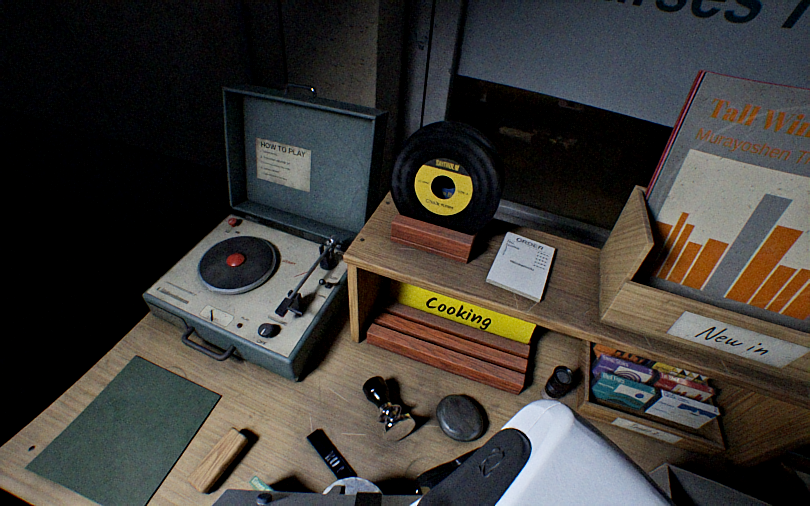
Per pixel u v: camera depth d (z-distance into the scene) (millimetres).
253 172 893
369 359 729
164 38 1112
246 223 872
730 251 511
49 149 1785
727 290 537
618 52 942
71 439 558
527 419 83
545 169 1611
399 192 604
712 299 550
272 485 546
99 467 533
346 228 878
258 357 656
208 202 1564
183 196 1605
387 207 691
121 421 585
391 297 799
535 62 1036
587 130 1980
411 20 1033
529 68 1052
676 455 619
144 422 588
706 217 503
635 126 2113
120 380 637
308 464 575
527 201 1364
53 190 2060
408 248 616
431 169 569
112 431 572
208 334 680
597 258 634
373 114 686
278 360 631
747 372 481
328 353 731
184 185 1552
